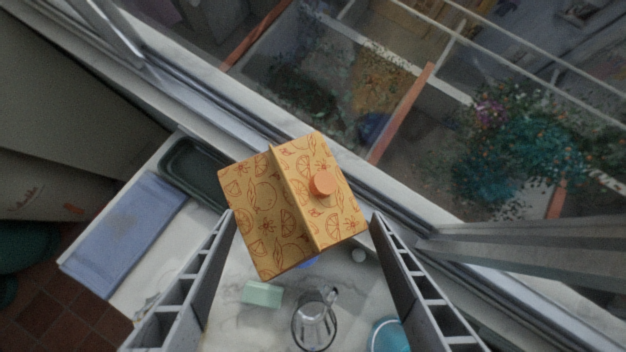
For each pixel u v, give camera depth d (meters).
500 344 0.836
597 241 0.204
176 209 0.563
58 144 0.897
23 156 0.938
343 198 0.163
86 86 0.869
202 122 0.540
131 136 1.160
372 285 0.559
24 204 0.950
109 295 0.513
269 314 0.529
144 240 0.541
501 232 0.296
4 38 0.636
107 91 0.944
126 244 0.538
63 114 0.856
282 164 0.150
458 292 0.482
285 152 0.155
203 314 0.101
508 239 0.293
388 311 0.547
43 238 1.198
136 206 0.560
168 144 0.614
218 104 0.541
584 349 0.424
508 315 0.477
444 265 0.463
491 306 0.479
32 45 0.689
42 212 1.041
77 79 0.833
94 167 1.081
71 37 0.574
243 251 0.559
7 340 1.185
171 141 0.616
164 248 0.549
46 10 0.574
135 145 1.212
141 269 0.535
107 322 1.232
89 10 0.411
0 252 1.027
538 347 0.466
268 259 0.147
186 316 0.087
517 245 0.265
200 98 0.542
